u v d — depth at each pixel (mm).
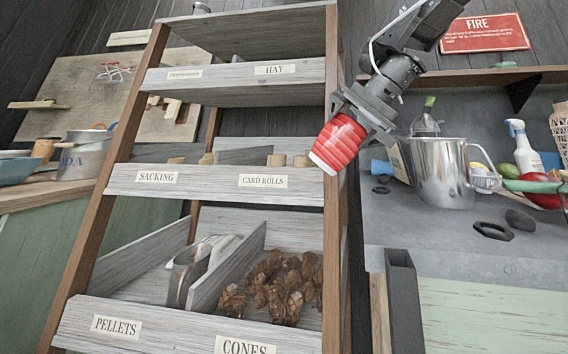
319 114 944
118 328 427
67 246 535
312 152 296
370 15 1085
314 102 870
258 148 760
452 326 229
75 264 483
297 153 872
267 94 699
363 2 1122
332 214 431
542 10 939
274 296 475
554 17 920
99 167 669
